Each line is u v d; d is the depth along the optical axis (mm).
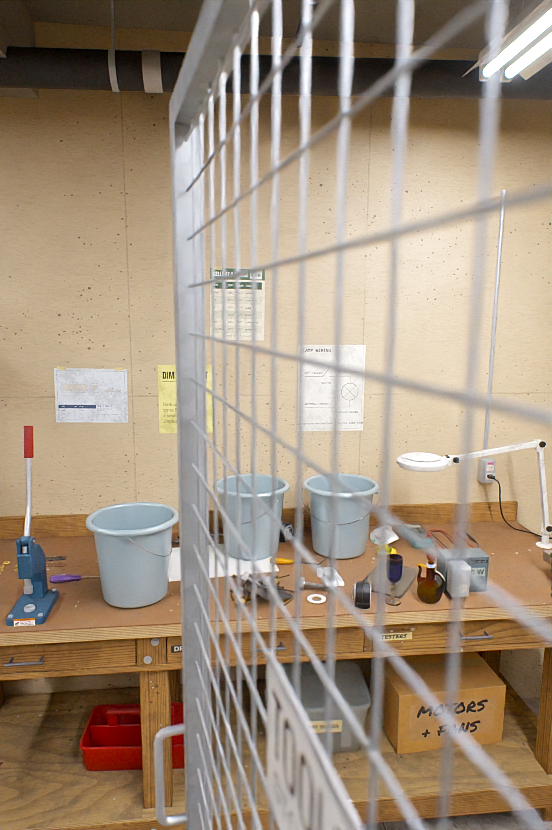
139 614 1823
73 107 2184
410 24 2116
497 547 2368
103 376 2366
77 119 2193
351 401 2502
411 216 2395
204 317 590
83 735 2157
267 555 2229
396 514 2594
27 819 1929
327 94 1996
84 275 2292
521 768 2159
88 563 2188
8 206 2218
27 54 1827
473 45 2279
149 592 1856
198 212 644
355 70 1939
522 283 2497
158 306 2344
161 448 2447
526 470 2653
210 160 504
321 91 1975
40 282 2278
